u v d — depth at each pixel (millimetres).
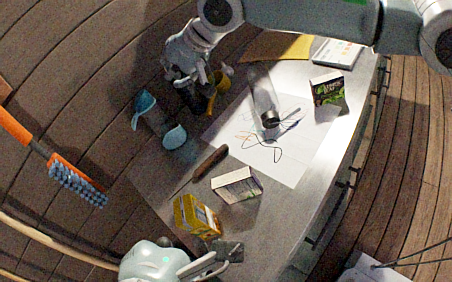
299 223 345
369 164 1171
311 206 355
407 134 1127
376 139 1242
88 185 486
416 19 119
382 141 1209
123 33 531
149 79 651
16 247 398
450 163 831
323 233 409
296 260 481
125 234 740
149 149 710
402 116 1221
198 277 174
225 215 423
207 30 259
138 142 692
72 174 446
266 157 470
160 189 558
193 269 149
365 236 933
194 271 149
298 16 195
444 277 524
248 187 393
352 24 171
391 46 163
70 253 496
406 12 122
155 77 665
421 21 117
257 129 536
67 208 543
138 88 633
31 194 439
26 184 422
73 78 469
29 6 289
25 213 426
